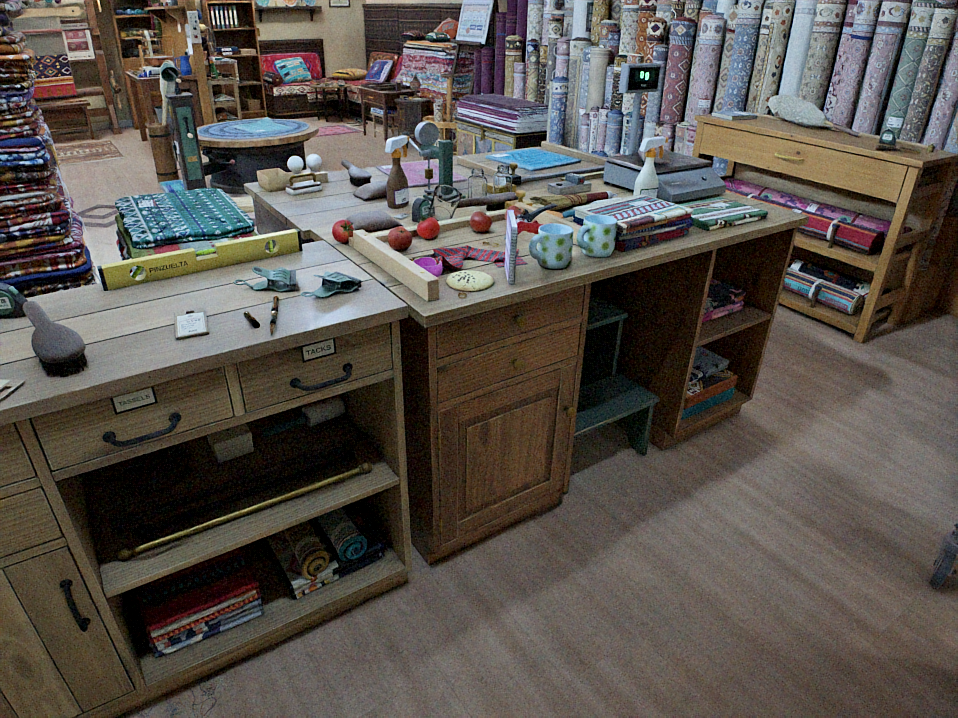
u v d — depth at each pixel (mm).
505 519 1813
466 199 1900
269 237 1460
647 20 4297
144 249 1840
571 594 1683
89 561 1121
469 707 1397
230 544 1287
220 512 1366
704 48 3768
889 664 1488
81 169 5922
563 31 5179
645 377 2214
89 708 1248
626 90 2182
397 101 6680
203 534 1307
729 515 1956
